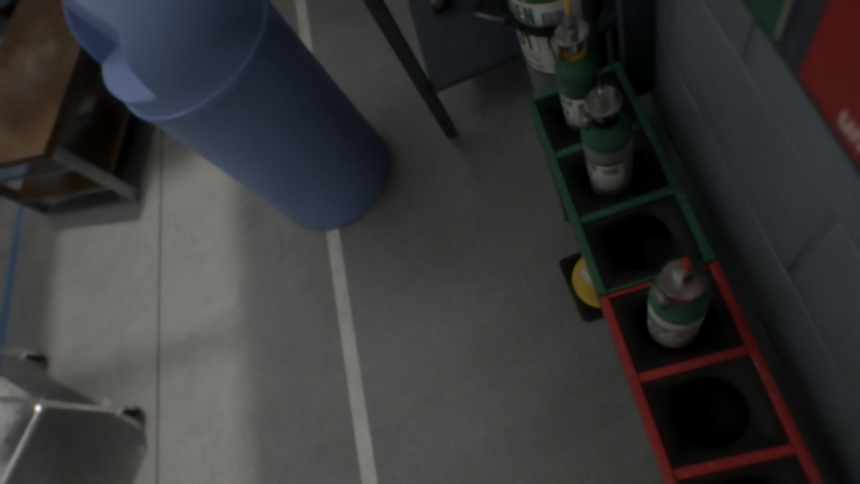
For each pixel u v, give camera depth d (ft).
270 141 4.809
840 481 2.817
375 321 5.777
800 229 2.253
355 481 5.241
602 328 4.927
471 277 5.563
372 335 5.731
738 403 2.887
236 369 6.196
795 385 3.019
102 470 6.374
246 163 4.970
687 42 2.797
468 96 6.386
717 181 3.137
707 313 2.865
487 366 5.181
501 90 6.249
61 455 6.682
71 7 3.994
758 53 2.067
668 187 3.157
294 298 6.254
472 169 6.012
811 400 2.830
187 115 4.244
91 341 7.191
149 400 6.490
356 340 5.778
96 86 8.360
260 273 6.562
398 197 6.232
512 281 5.391
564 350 4.979
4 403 5.581
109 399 6.307
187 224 7.313
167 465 6.073
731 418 2.875
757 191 2.572
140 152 8.237
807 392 2.848
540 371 4.989
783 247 2.497
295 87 4.709
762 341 3.317
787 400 3.229
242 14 4.054
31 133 6.832
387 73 6.977
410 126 6.535
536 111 3.650
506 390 5.038
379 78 6.996
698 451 2.652
